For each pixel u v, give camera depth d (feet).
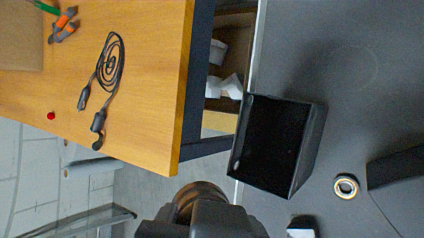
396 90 0.970
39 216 5.150
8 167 4.592
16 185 4.738
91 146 1.961
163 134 1.647
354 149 1.055
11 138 4.545
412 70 0.947
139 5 1.756
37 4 2.269
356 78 1.045
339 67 1.081
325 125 1.119
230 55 3.700
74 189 5.698
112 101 1.948
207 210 0.427
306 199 1.170
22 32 2.475
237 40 3.631
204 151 2.029
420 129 0.937
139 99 1.772
